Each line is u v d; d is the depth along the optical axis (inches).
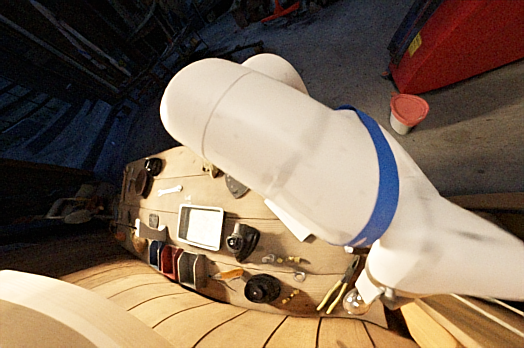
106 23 206.57
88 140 253.32
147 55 228.63
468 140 41.54
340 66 68.19
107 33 211.73
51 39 178.36
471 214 3.68
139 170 44.36
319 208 3.92
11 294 10.78
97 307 7.91
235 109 3.84
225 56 96.23
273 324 17.22
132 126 145.42
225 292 24.66
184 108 4.05
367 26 69.51
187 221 31.09
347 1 81.05
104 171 159.59
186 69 3.99
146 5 172.22
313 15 90.65
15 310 9.64
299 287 21.20
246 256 24.71
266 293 19.93
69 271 25.57
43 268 28.29
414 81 41.97
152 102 136.50
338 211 3.75
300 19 94.82
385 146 4.15
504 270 3.15
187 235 30.25
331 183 3.66
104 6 189.43
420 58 38.40
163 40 210.04
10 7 170.95
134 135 132.04
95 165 186.40
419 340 14.41
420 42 39.14
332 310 18.07
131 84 116.90
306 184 3.85
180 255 28.63
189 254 28.99
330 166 3.64
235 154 4.17
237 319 18.08
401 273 4.19
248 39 106.91
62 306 8.54
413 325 14.50
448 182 39.96
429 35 37.41
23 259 34.32
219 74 3.93
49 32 173.76
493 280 3.24
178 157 37.27
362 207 3.57
